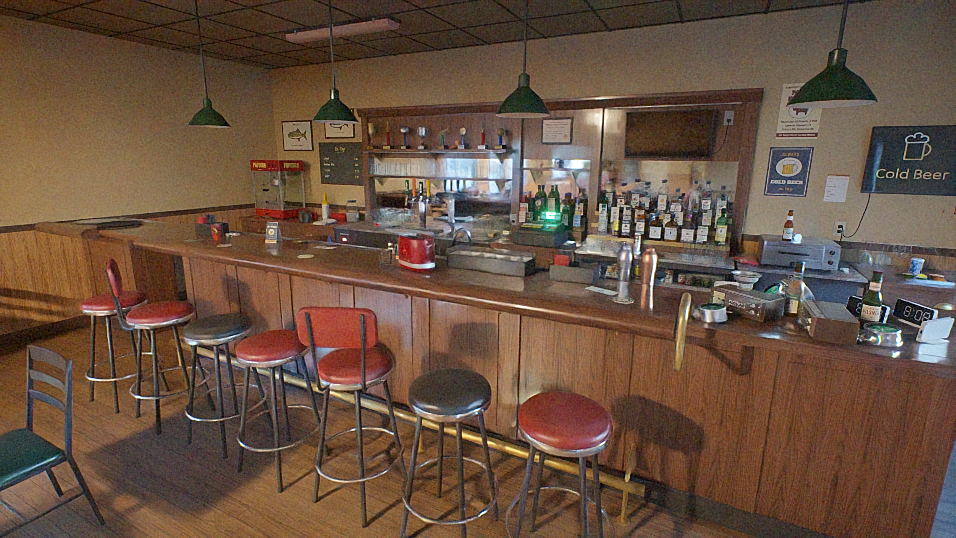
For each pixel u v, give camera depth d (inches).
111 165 184.20
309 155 242.16
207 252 121.10
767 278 134.29
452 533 83.19
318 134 236.58
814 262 130.33
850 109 138.21
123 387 134.29
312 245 131.20
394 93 210.91
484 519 86.48
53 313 172.60
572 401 71.62
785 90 144.43
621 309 75.36
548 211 172.33
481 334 102.16
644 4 135.84
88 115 175.82
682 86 157.34
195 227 150.03
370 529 83.91
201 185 217.42
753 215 154.82
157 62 195.17
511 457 104.36
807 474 77.45
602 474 86.17
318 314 75.97
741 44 147.55
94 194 180.15
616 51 164.79
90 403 125.50
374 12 145.77
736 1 132.57
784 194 149.61
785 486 79.36
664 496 89.45
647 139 161.23
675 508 88.88
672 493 88.60
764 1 132.37
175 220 208.50
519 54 181.05
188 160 210.86
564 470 89.08
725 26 148.60
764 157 150.36
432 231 188.93
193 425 115.71
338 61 221.10
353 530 83.65
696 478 86.17
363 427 99.07
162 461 102.01
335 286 120.20
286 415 107.27
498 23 155.78
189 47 194.88
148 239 134.53
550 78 177.27
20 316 164.30
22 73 158.14
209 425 115.77
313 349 77.55
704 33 151.58
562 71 174.71
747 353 78.42
